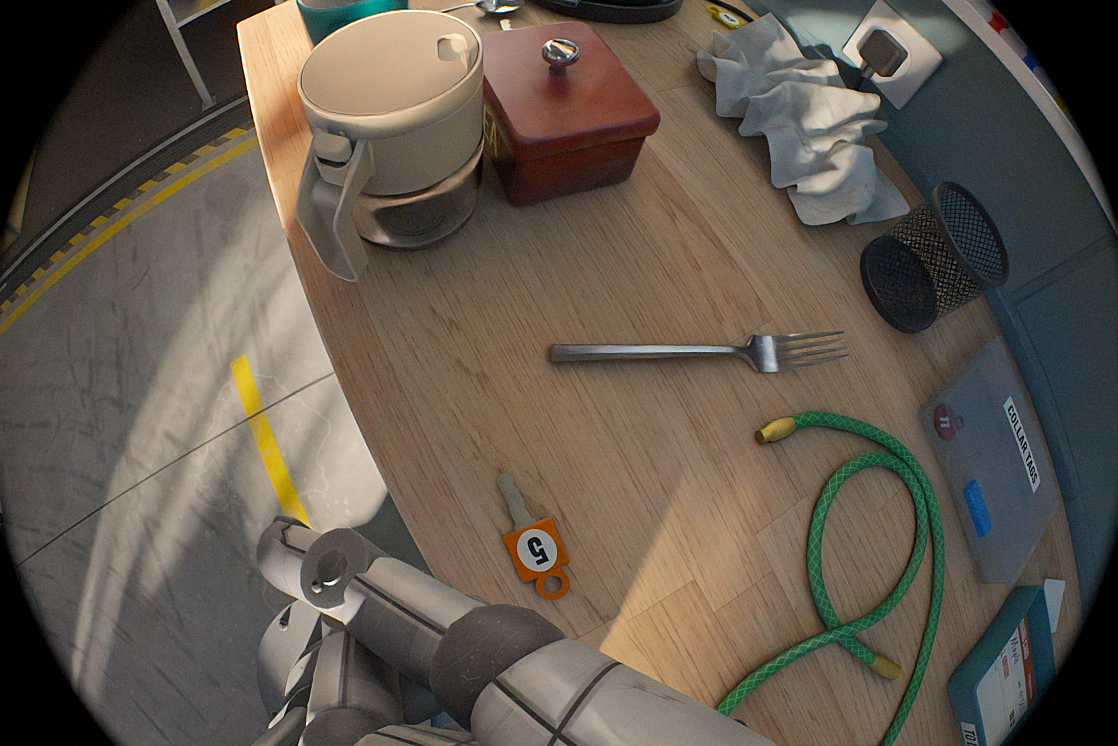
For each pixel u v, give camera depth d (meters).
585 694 0.053
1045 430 0.337
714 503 0.277
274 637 0.912
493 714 0.054
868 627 0.252
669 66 0.372
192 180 1.227
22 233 1.079
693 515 0.274
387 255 0.292
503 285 0.296
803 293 0.324
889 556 0.282
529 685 0.056
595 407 0.283
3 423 0.908
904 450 0.294
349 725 0.056
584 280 0.303
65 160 1.186
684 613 0.259
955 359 0.334
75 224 1.131
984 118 0.276
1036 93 0.176
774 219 0.338
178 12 0.935
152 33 1.419
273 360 1.127
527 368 0.284
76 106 1.263
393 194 0.222
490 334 0.287
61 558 0.864
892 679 0.249
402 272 0.290
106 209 1.167
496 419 0.275
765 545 0.274
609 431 0.281
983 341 0.347
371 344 0.276
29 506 0.872
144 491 0.982
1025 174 0.265
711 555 0.269
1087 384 0.273
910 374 0.322
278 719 0.767
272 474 1.056
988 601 0.282
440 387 0.275
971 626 0.274
